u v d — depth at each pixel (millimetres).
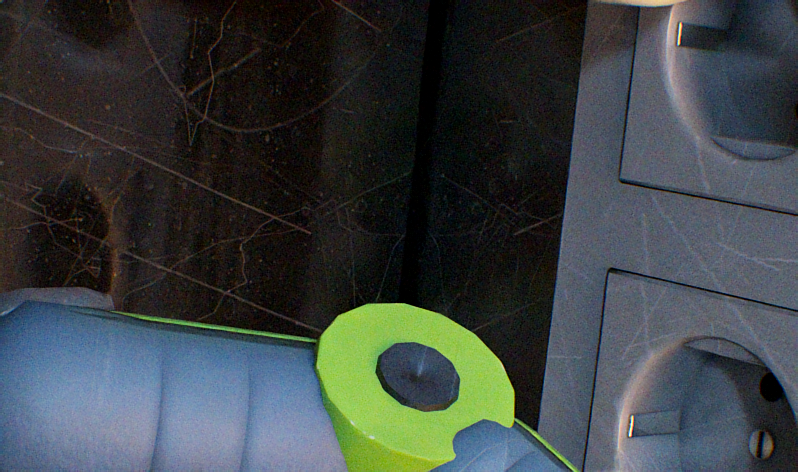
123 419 117
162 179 350
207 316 364
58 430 115
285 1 362
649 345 318
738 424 325
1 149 326
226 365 120
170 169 351
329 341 124
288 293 377
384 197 389
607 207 326
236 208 364
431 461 119
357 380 122
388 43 382
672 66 314
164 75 346
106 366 117
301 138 371
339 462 121
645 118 317
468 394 125
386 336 126
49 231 336
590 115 328
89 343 118
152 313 355
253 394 120
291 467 120
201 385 119
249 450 119
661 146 315
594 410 329
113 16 336
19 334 117
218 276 364
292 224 374
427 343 127
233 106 358
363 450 120
